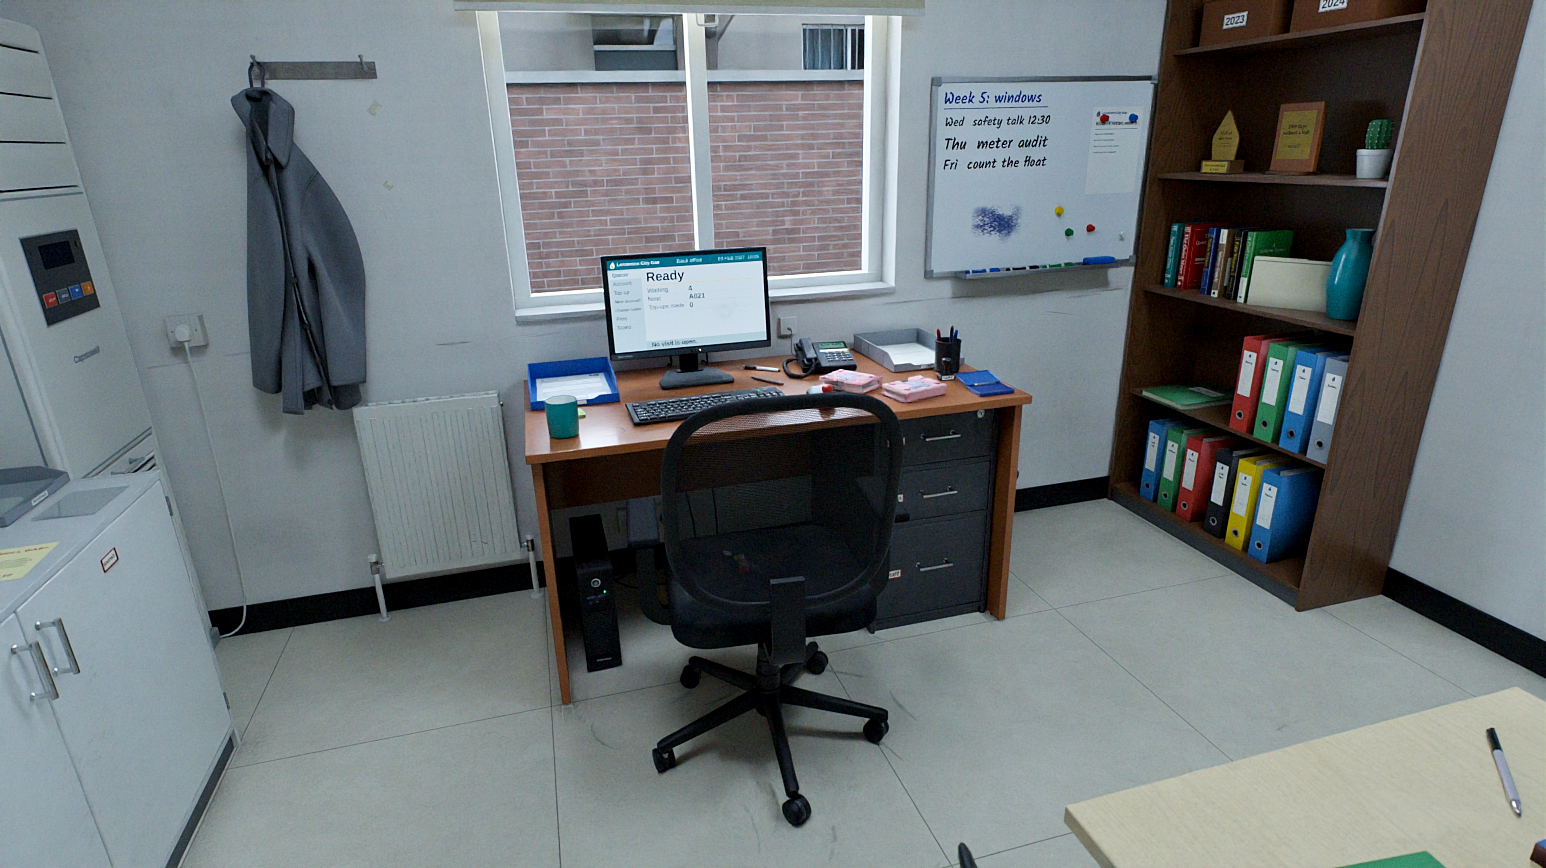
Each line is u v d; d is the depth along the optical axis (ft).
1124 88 9.441
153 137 7.121
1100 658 7.850
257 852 5.928
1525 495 7.399
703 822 6.078
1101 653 7.925
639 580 6.226
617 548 9.563
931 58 8.765
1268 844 2.824
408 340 8.215
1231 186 10.010
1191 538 9.889
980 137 9.148
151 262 7.407
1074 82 9.249
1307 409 8.259
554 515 9.222
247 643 8.494
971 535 8.291
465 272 8.161
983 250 9.597
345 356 7.617
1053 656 7.901
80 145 6.999
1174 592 8.941
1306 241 9.128
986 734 6.892
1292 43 8.427
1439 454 8.078
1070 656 7.893
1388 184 7.117
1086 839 2.907
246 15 7.031
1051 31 9.036
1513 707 3.452
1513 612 7.604
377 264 7.920
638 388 8.173
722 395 7.578
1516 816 2.909
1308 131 8.382
